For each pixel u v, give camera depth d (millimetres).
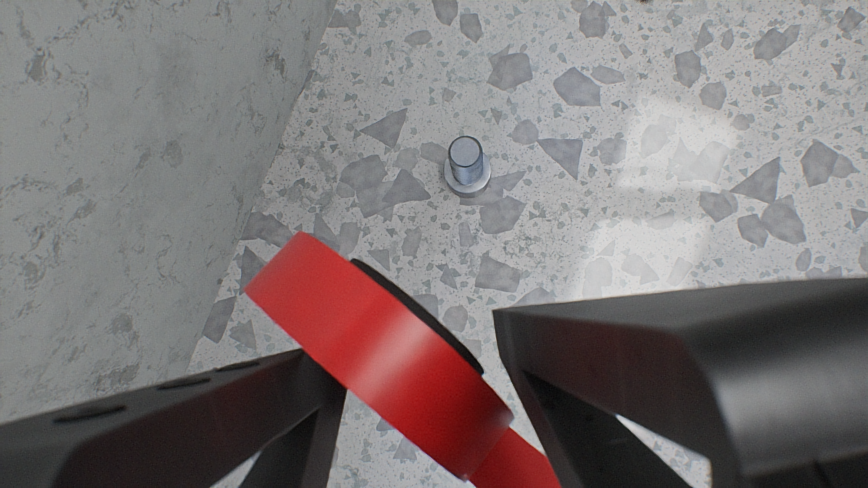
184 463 57
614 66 408
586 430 87
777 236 388
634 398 55
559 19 414
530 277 397
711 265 389
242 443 70
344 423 396
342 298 89
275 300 93
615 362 57
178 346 384
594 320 61
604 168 401
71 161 240
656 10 410
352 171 414
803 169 391
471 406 91
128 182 278
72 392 295
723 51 404
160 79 274
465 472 97
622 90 406
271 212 415
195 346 408
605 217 398
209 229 368
